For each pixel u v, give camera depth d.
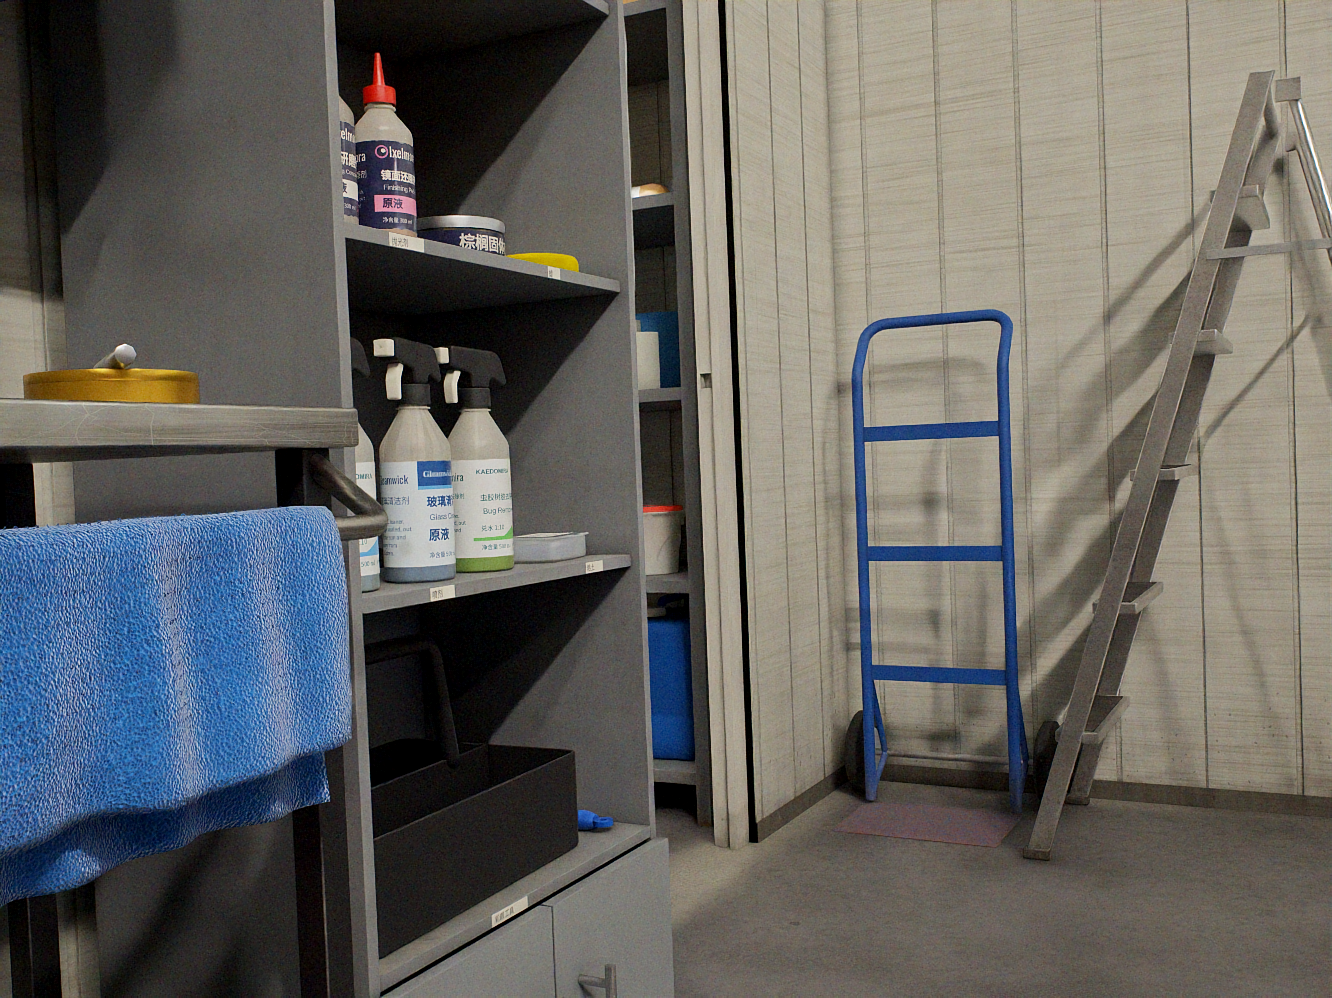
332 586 0.881
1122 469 2.988
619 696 1.566
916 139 3.175
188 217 1.163
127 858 0.786
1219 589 2.904
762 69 2.904
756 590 2.817
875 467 3.265
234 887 1.175
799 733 3.020
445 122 1.646
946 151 3.142
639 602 1.547
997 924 2.263
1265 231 2.828
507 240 1.611
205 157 1.151
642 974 1.494
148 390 0.886
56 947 1.180
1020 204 3.071
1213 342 2.471
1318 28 2.763
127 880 1.241
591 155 1.550
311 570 0.868
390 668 1.648
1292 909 2.280
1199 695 2.933
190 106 1.156
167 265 1.178
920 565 3.219
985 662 3.155
